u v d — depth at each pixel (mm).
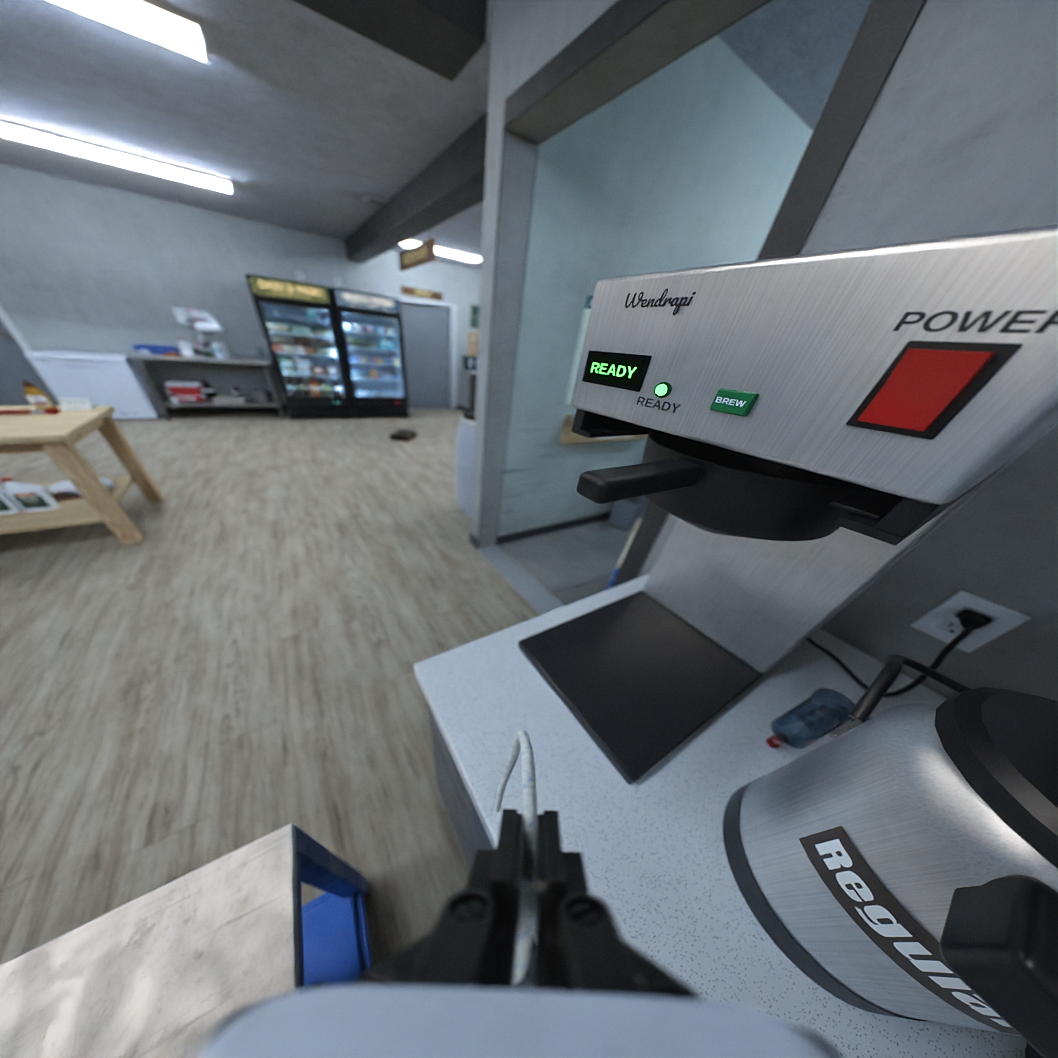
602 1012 55
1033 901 158
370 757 1045
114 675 1203
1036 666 484
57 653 1259
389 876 819
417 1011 55
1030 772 181
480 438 1732
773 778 339
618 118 1177
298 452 3488
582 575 2005
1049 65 371
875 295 142
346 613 1567
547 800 377
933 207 455
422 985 65
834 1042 256
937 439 138
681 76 1196
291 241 4153
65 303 3597
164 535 1983
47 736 1017
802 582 455
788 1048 51
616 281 238
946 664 559
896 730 243
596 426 330
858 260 143
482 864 104
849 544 404
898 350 140
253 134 2106
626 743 423
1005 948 147
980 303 122
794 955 284
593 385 280
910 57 439
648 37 702
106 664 1238
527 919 105
